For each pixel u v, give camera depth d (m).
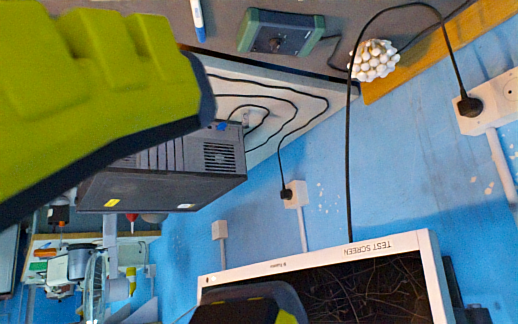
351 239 0.564
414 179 0.933
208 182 1.085
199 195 1.201
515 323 0.739
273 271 0.635
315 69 0.969
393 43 0.903
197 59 0.071
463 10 0.824
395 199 0.975
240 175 1.084
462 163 0.836
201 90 0.070
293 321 0.079
